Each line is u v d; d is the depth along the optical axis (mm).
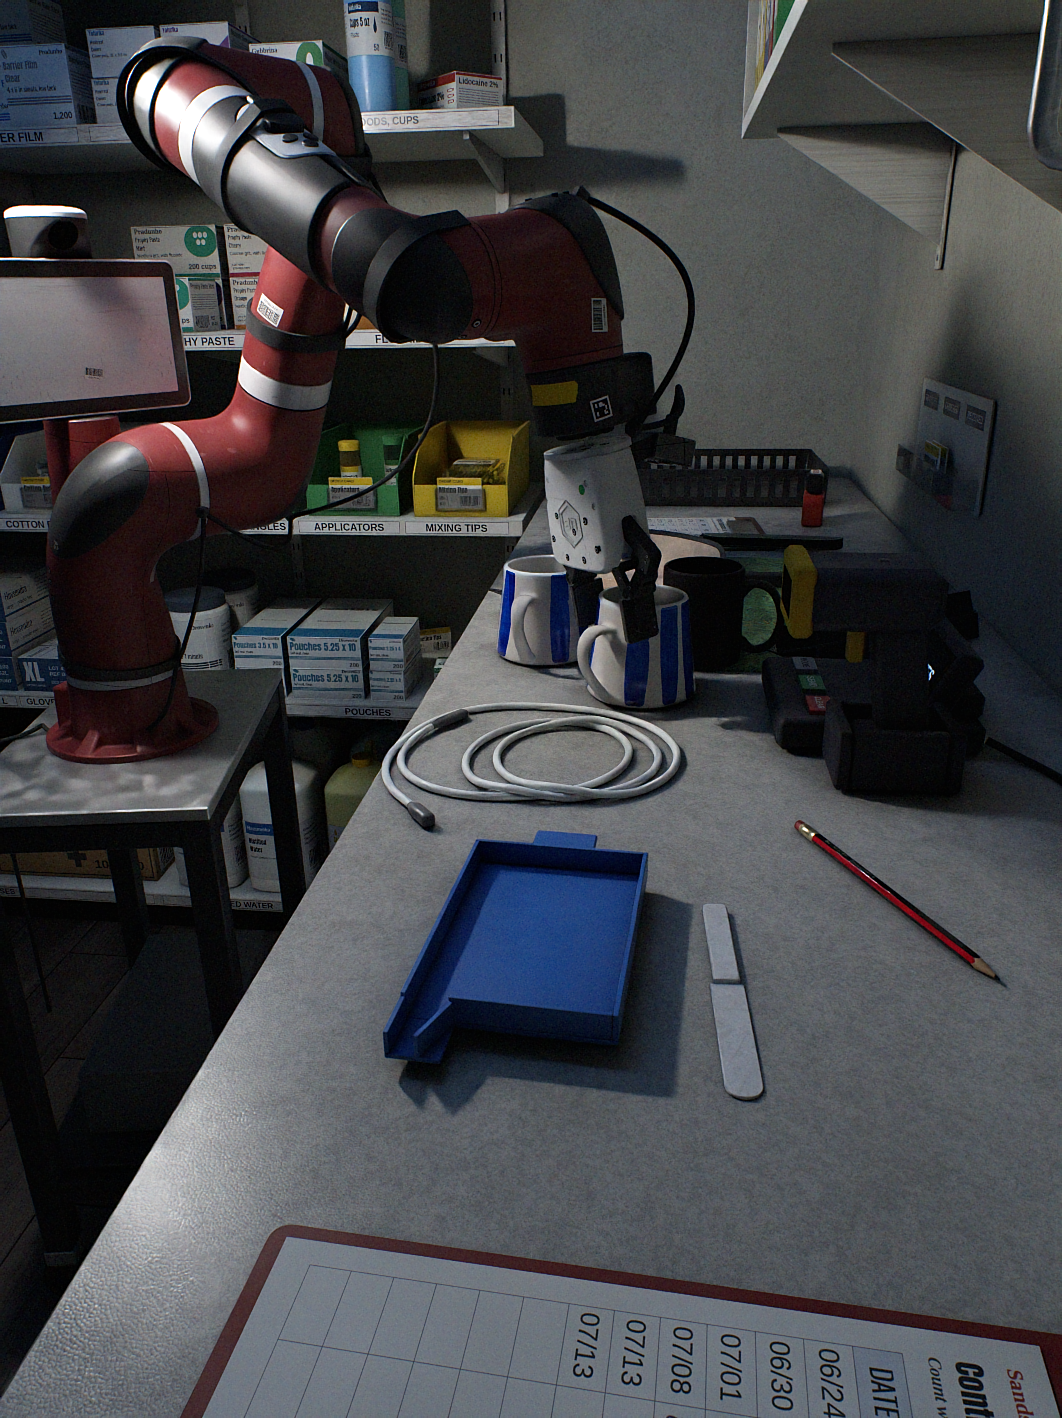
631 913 606
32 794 1169
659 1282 389
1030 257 1063
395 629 1961
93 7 1926
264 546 1223
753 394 2031
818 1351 361
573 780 799
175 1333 377
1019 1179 435
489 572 2234
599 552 863
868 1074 494
